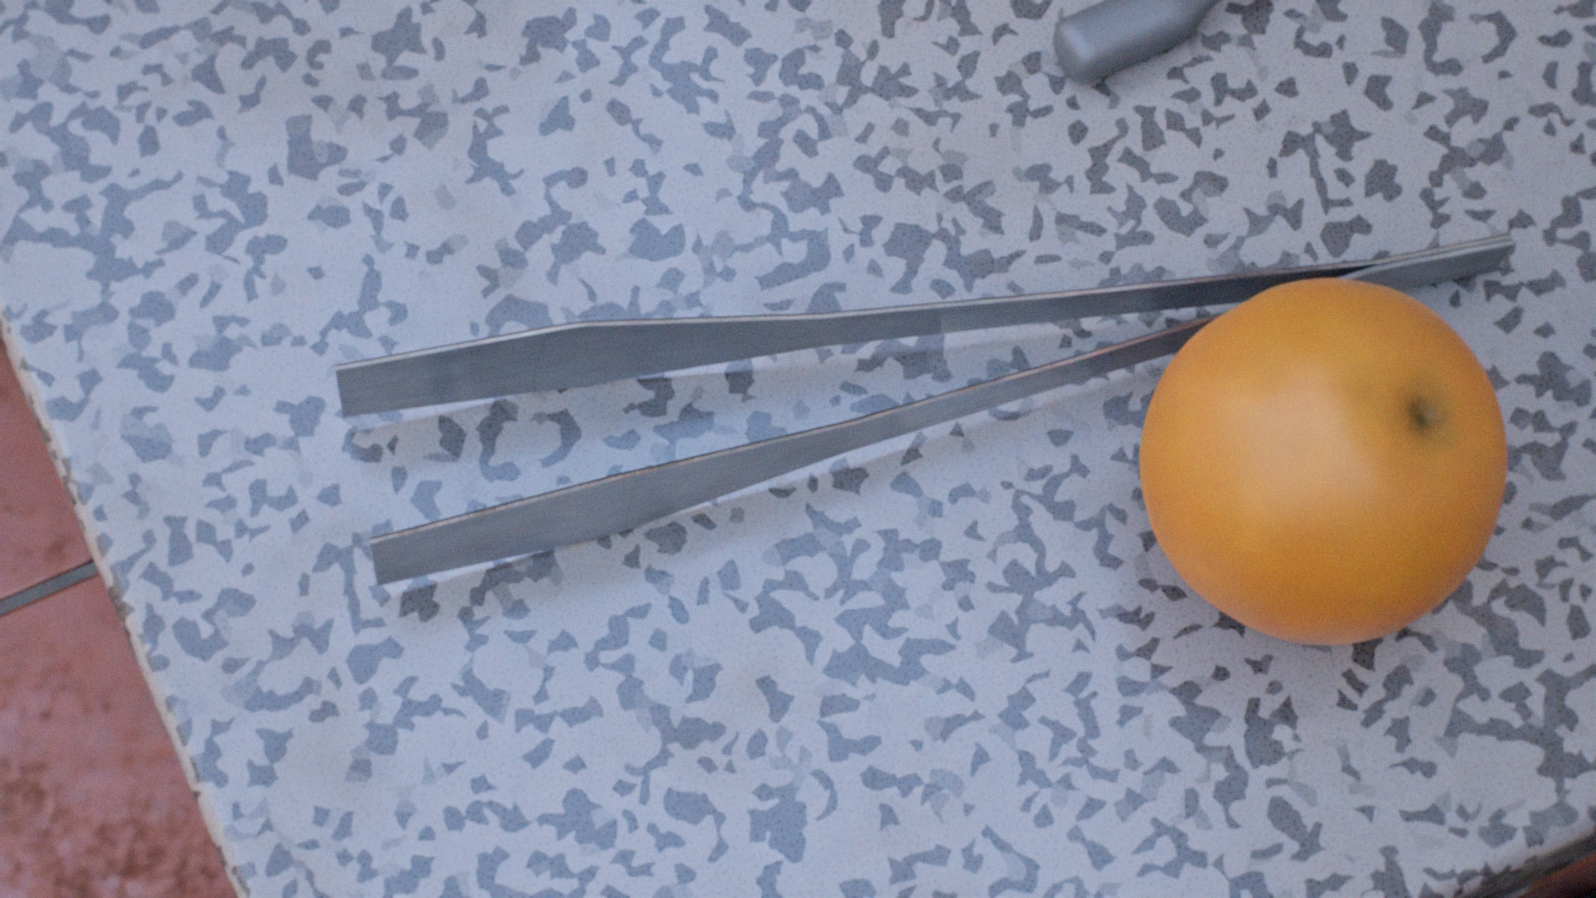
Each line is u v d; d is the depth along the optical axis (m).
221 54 0.710
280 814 0.650
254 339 0.686
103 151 0.701
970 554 0.673
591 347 0.666
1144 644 0.667
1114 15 0.704
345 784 0.652
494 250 0.695
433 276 0.692
